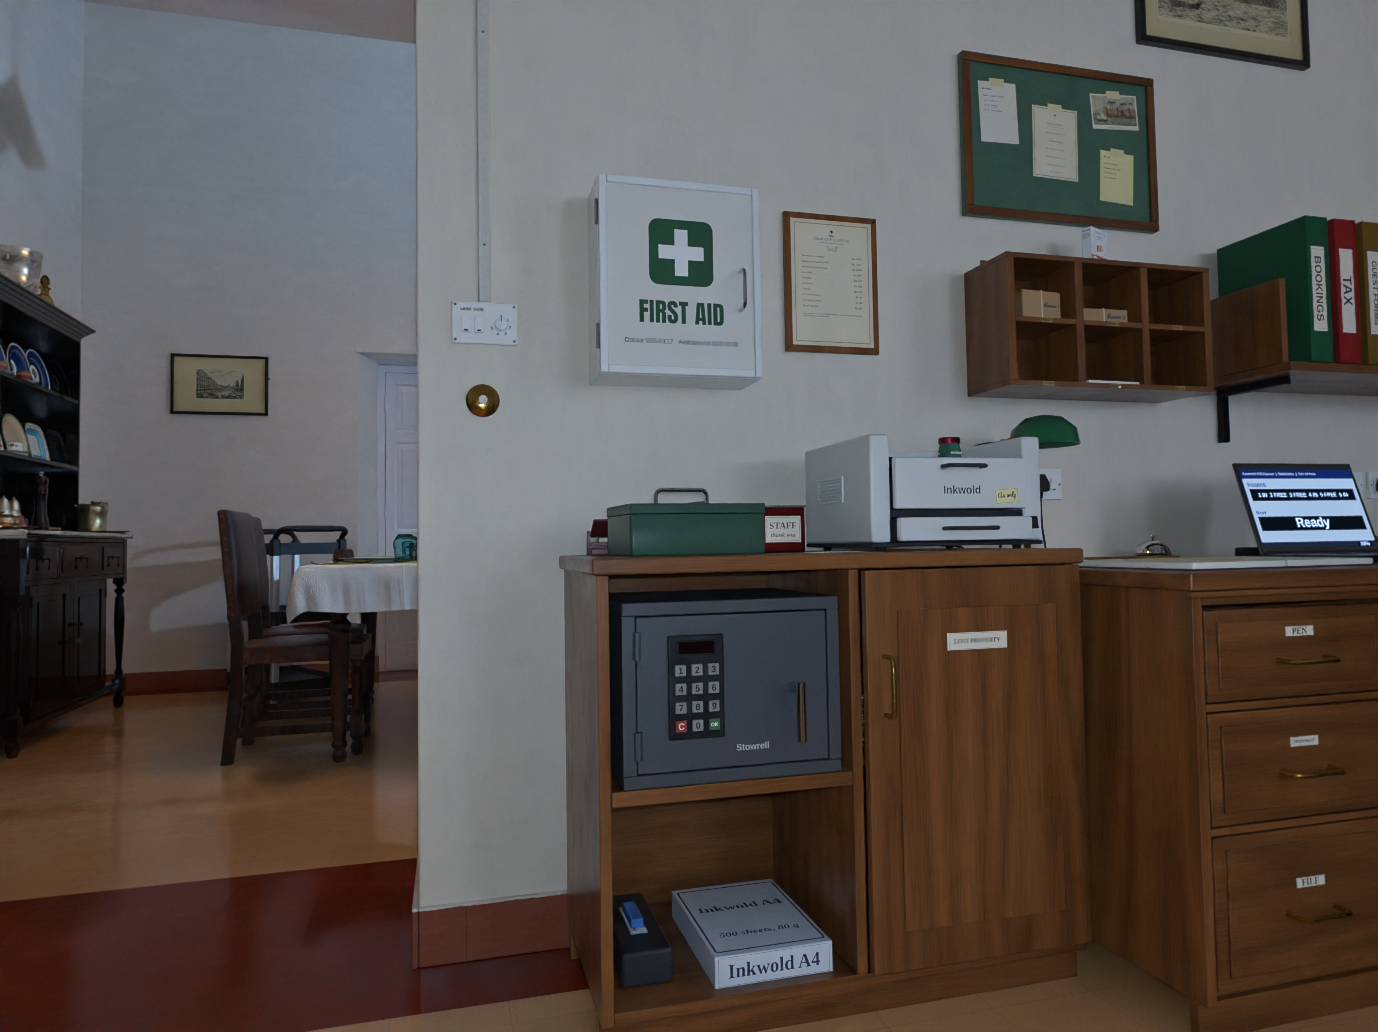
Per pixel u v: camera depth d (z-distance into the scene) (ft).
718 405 6.428
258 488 18.009
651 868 6.032
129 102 17.695
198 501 17.706
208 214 17.988
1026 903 5.175
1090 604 5.501
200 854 7.891
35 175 15.448
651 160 6.376
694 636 4.775
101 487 17.264
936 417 6.900
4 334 14.161
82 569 13.802
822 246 6.653
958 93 7.083
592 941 4.861
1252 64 7.907
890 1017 5.005
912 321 6.881
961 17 7.122
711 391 6.419
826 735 4.980
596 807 4.703
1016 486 5.502
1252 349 7.053
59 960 5.878
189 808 9.311
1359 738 4.994
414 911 5.688
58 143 16.364
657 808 6.061
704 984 4.887
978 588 5.198
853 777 5.007
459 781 5.834
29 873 7.491
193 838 8.334
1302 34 8.016
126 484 17.381
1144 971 5.485
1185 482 7.507
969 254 7.044
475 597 5.914
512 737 5.937
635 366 5.785
